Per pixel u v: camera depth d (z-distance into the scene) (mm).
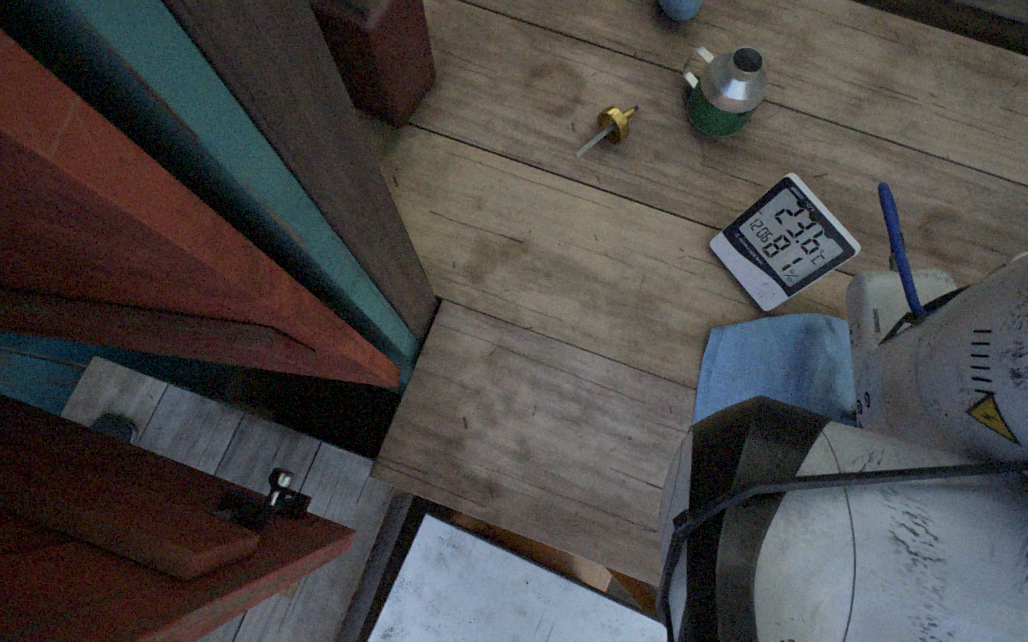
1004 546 159
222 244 197
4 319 303
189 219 176
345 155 258
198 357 504
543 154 605
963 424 197
